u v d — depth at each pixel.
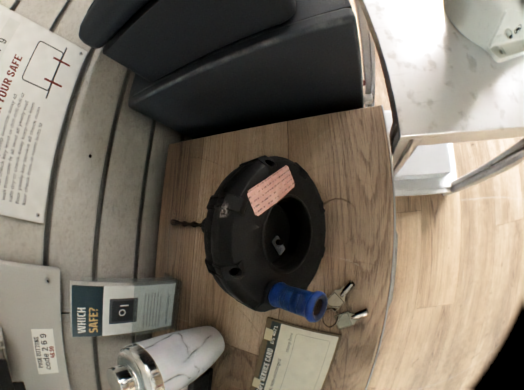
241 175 0.203
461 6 0.125
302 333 0.228
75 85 0.345
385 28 0.246
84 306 0.256
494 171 0.237
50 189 0.295
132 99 0.403
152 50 0.274
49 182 0.295
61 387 0.186
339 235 0.247
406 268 0.667
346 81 0.267
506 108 0.096
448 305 0.442
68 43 0.324
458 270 0.469
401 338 0.545
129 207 0.425
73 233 0.318
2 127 0.226
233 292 0.174
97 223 0.370
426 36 0.197
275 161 0.219
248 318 0.286
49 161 0.294
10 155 0.237
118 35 0.253
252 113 0.400
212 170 0.412
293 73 0.274
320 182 0.284
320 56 0.233
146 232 0.451
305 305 0.135
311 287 0.248
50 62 0.296
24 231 0.245
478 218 0.459
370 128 0.254
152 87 0.363
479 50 0.129
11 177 0.235
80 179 0.344
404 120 0.213
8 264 0.199
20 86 0.251
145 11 0.211
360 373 0.156
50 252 0.275
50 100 0.299
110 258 0.370
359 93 0.286
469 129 0.144
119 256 0.387
